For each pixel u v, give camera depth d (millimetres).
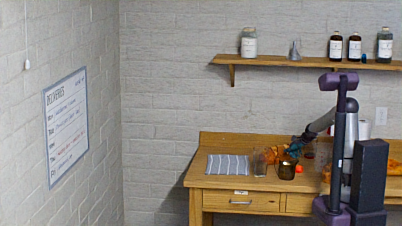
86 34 3243
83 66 3204
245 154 3825
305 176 3454
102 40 3539
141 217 4189
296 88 3843
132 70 3950
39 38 2609
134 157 4090
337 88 2796
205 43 3849
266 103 3890
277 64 3598
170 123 4003
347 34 3726
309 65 3575
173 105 3971
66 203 3034
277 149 3657
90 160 3405
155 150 4059
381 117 3804
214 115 3952
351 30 3712
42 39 2652
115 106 3881
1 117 2274
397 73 3741
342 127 2800
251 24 3784
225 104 3925
